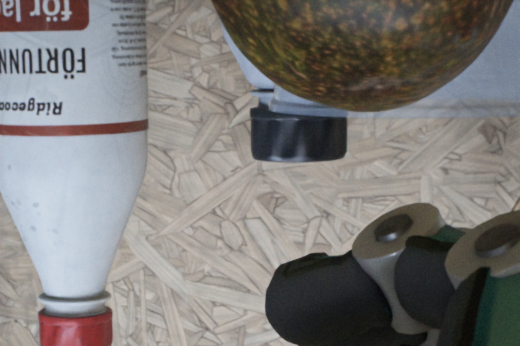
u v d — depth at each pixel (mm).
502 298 100
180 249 682
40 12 523
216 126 654
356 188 615
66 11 523
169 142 673
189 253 679
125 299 710
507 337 97
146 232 693
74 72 528
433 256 110
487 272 102
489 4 269
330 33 268
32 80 530
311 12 266
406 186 600
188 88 660
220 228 665
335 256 122
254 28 278
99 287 573
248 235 656
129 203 562
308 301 120
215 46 646
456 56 275
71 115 532
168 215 682
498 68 565
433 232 114
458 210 588
